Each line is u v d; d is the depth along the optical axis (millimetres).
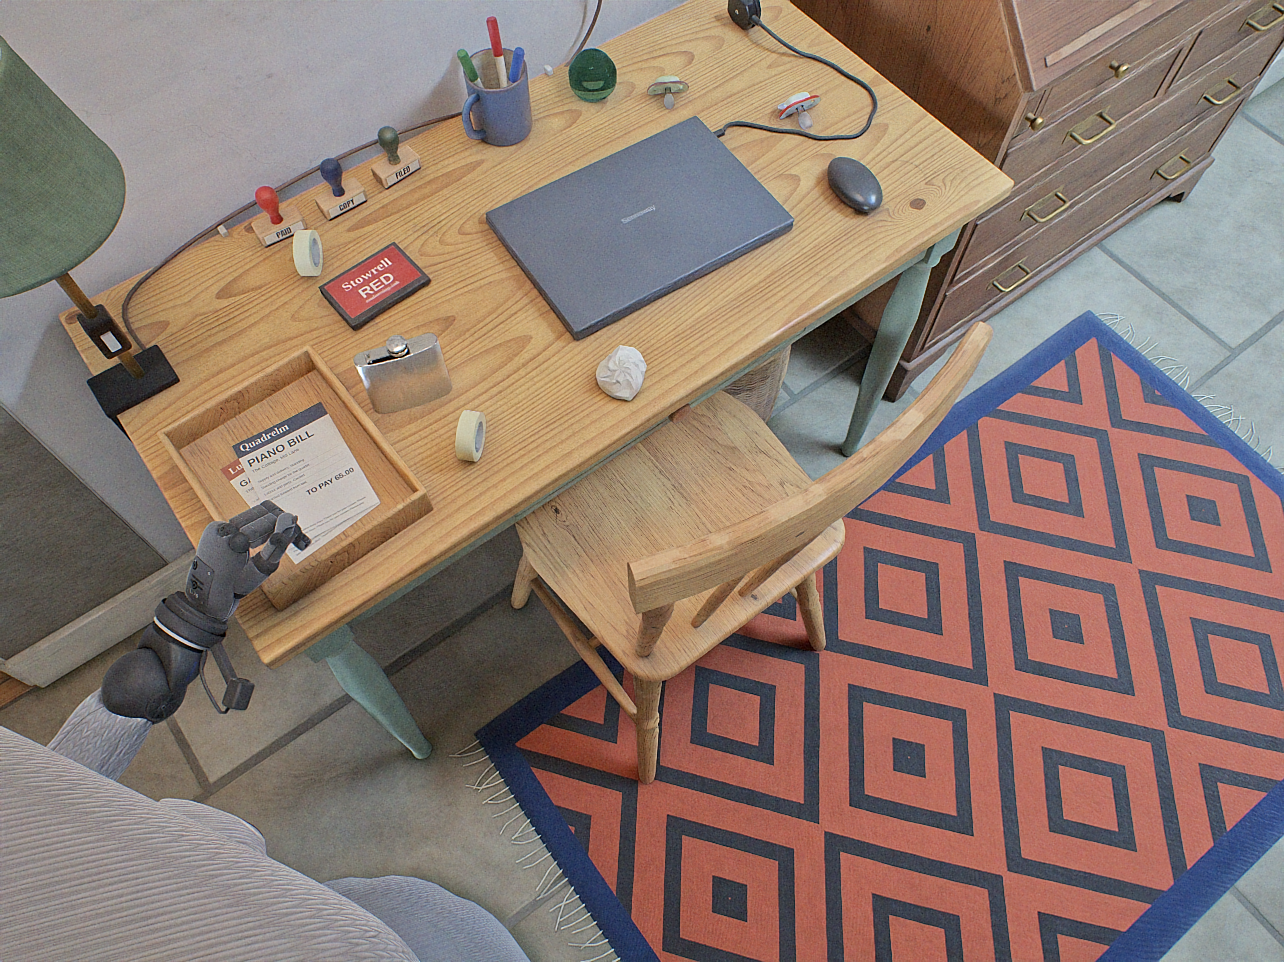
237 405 1113
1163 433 1983
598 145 1336
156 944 513
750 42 1435
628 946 1540
